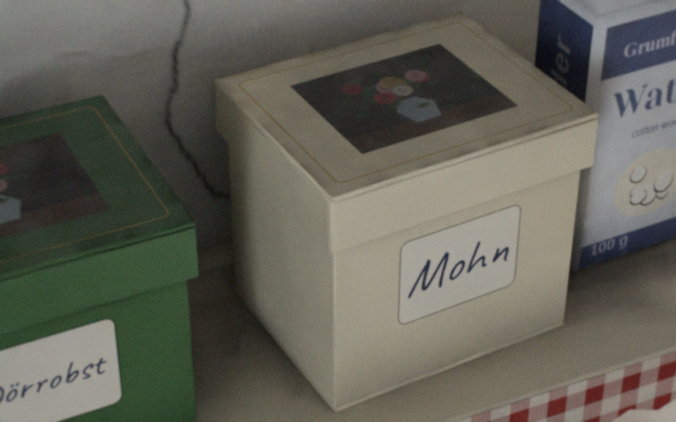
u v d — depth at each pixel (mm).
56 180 739
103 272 703
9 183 737
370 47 847
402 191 748
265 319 866
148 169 747
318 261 774
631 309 887
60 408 740
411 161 753
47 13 809
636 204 903
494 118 786
